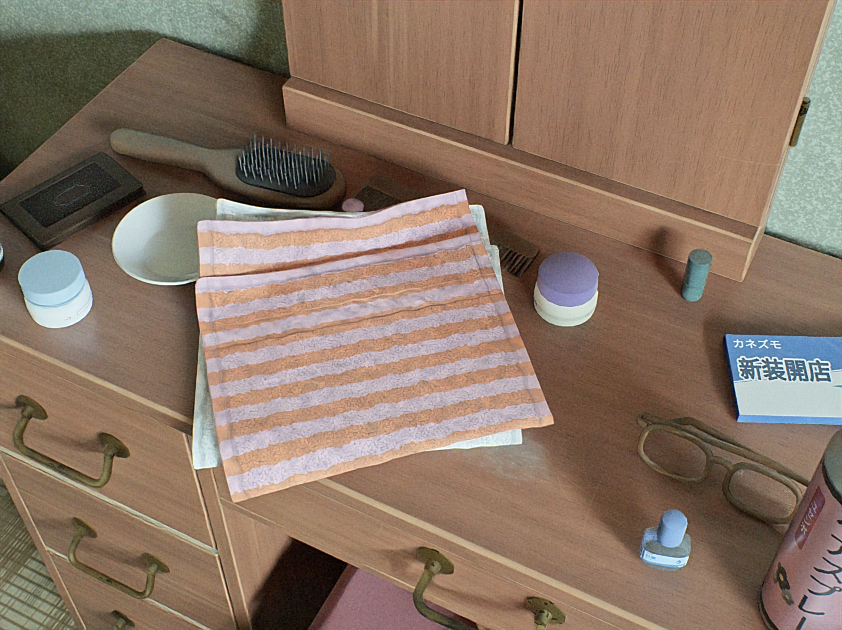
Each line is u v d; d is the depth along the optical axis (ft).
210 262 3.025
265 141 3.543
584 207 3.226
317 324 2.980
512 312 3.079
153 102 3.668
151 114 3.628
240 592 3.594
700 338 3.020
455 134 3.315
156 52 3.845
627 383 2.920
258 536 3.546
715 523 2.649
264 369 2.882
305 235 3.149
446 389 2.841
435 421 2.775
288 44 3.392
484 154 3.266
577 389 2.907
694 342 3.011
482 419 2.778
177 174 3.441
